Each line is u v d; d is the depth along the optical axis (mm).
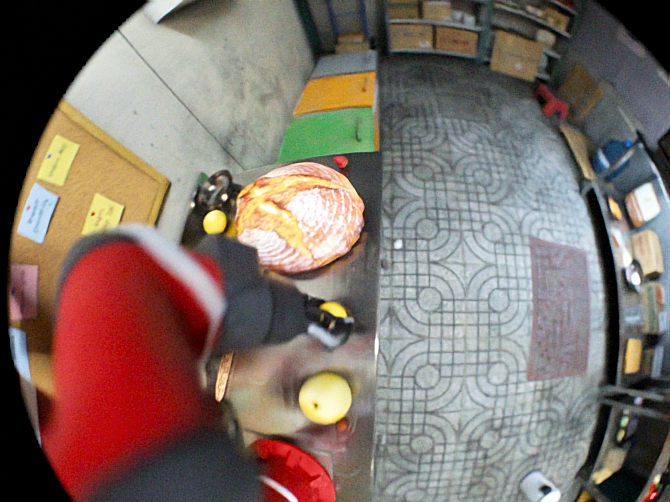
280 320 197
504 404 1018
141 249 81
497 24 879
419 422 1058
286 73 688
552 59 1036
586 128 1151
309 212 308
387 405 1091
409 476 1005
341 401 291
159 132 252
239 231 339
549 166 1200
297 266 347
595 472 635
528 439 955
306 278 393
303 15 1077
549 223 1140
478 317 1112
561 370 992
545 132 1251
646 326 699
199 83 293
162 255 93
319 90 771
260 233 305
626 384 721
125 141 172
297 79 804
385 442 1057
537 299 1078
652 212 604
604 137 955
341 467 333
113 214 196
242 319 152
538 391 1001
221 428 54
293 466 308
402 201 1254
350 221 341
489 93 1365
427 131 1328
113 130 128
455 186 1238
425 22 1040
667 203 472
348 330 270
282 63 625
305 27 1272
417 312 1151
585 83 793
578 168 1172
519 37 872
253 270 180
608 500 358
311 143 705
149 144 239
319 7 983
